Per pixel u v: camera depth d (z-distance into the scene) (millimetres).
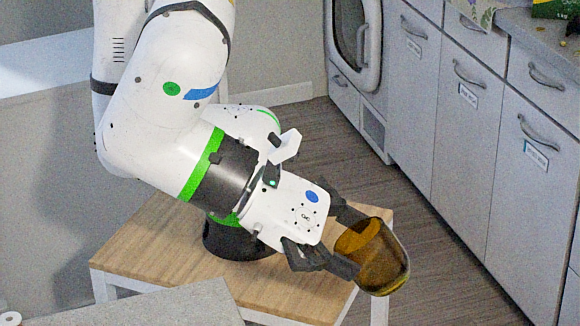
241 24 3642
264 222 1114
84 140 2498
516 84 2348
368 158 3477
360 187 3305
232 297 1385
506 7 2346
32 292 2659
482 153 2603
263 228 1119
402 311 2715
